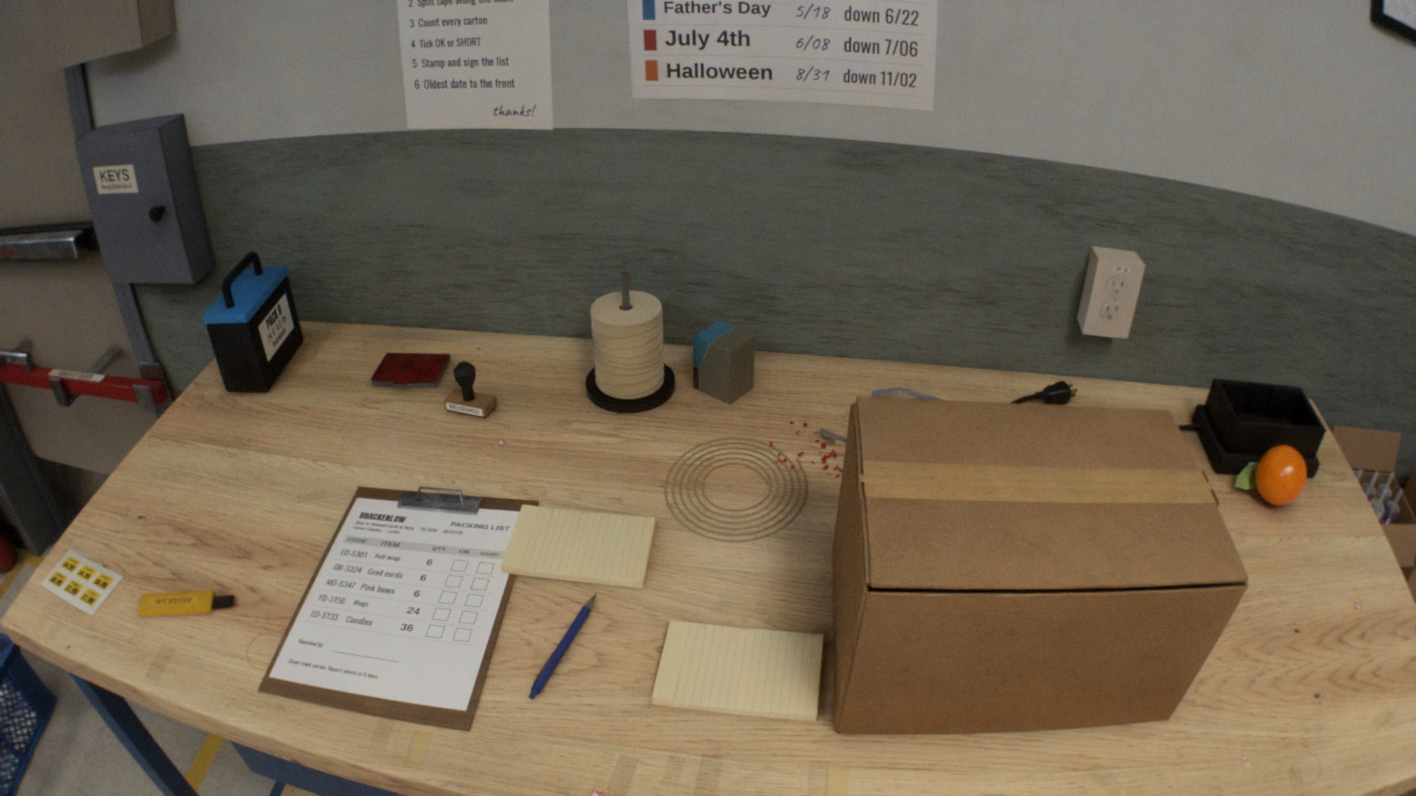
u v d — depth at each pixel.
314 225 1.264
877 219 1.120
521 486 1.019
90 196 1.215
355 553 0.918
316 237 1.276
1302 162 0.931
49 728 1.564
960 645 0.644
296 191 1.235
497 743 0.723
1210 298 1.079
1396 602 0.747
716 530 0.954
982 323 1.175
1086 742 0.688
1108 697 0.673
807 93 1.040
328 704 0.745
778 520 0.964
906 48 0.984
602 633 0.834
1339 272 1.000
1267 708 0.676
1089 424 0.765
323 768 0.717
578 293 1.258
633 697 0.769
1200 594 0.593
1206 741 0.661
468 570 0.900
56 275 1.622
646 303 1.124
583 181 1.159
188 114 1.182
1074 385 1.168
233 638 0.807
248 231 1.289
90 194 1.212
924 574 0.622
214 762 1.584
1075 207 1.054
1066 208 1.058
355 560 0.908
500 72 1.086
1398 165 0.878
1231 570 0.593
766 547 0.930
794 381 1.190
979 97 1.001
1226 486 0.967
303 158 1.201
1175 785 0.628
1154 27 0.894
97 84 1.168
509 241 1.228
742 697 0.756
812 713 0.736
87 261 1.581
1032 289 1.132
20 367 1.555
